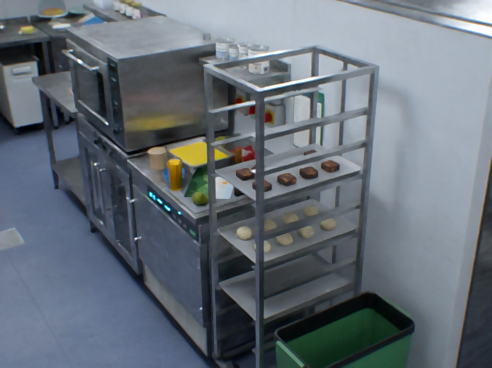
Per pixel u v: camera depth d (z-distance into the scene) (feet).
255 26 11.071
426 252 8.847
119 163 11.849
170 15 13.723
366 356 8.289
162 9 13.980
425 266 8.932
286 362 8.411
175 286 10.945
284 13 10.277
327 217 8.826
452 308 8.683
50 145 16.383
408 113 8.499
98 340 11.559
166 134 11.689
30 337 11.649
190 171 10.718
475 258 8.564
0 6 20.558
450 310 8.725
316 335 9.023
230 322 10.607
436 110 8.077
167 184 10.434
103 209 12.850
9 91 19.441
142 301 12.572
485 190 8.047
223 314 10.454
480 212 8.167
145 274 12.372
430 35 7.867
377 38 8.649
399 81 8.497
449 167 8.123
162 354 11.215
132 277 13.301
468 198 7.982
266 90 7.385
